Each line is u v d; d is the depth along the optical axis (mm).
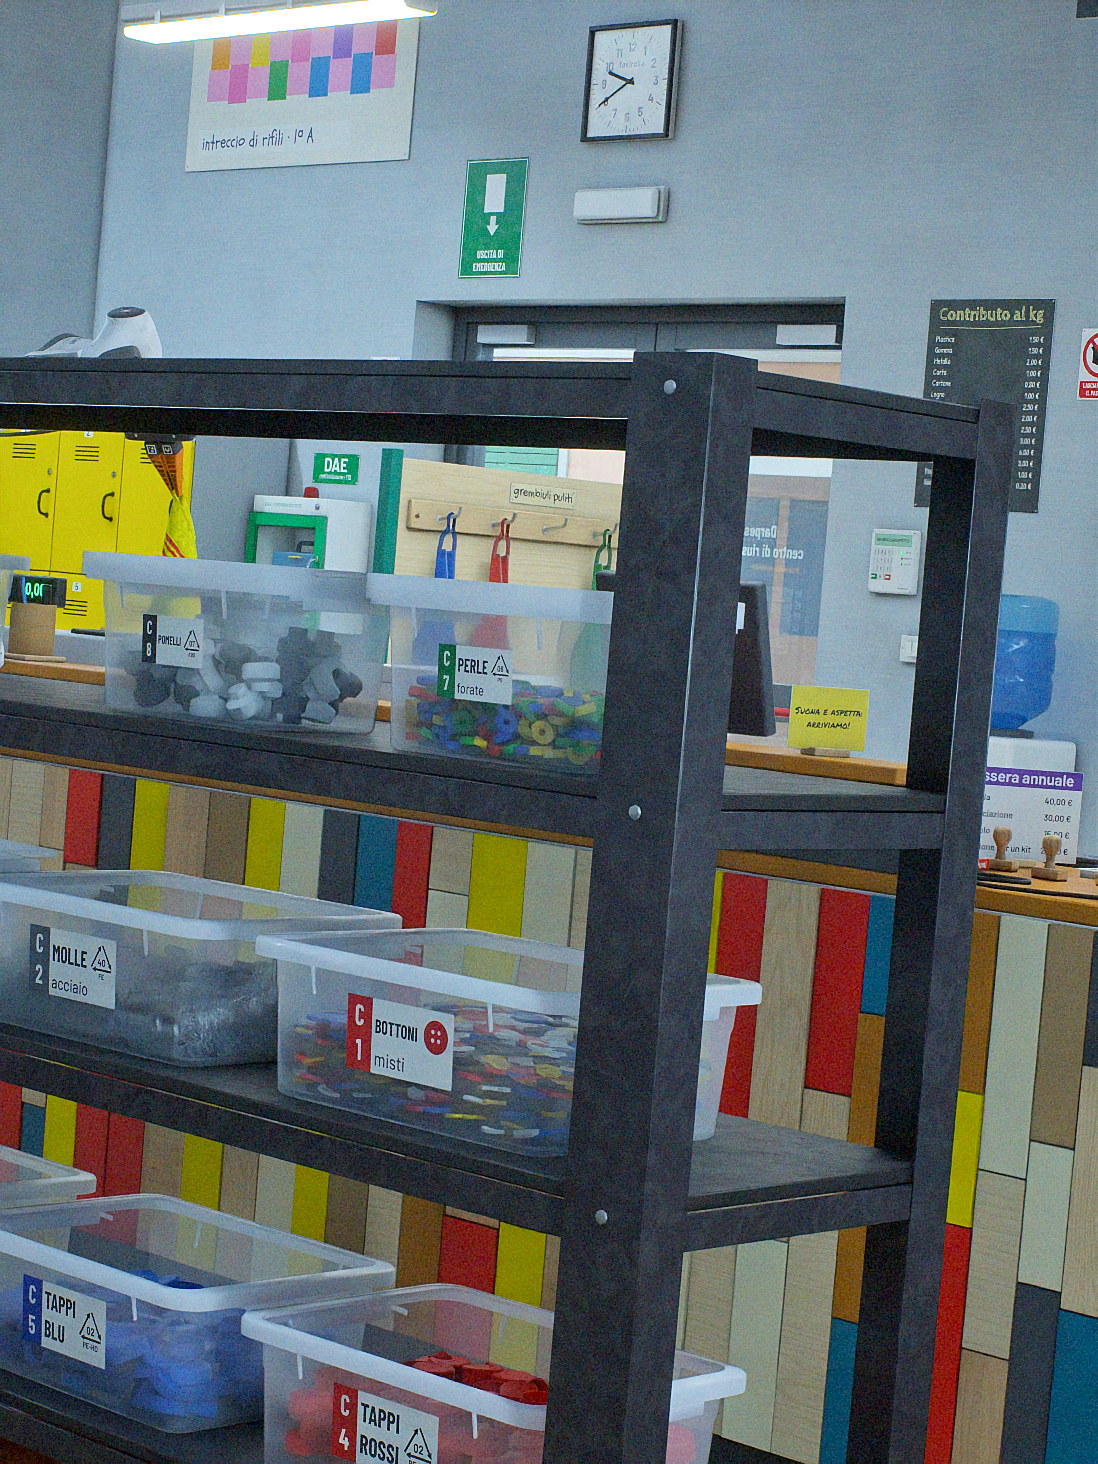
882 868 4442
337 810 5225
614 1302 2451
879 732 9394
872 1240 2776
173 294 11751
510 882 4926
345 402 2695
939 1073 2696
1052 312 8993
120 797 5610
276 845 5313
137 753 2878
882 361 9421
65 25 11858
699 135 9951
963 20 9241
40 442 11532
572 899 4835
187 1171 5449
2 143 11700
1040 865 4822
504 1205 2538
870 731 9418
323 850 5231
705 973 2461
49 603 5818
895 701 9356
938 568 2745
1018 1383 4239
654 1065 2428
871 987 4431
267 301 11377
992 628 2694
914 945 2753
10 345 11810
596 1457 2460
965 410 2647
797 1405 4499
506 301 10609
